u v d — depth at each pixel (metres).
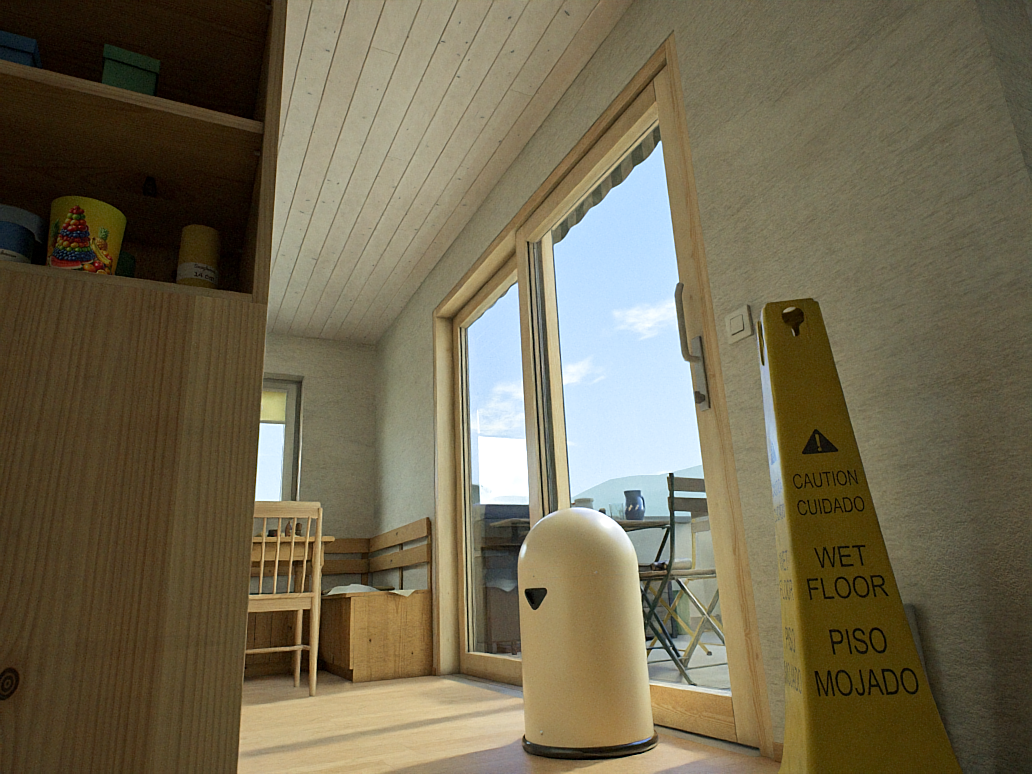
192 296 0.754
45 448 0.654
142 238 1.114
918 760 1.011
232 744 0.653
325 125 2.948
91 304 0.707
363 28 2.459
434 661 3.660
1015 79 1.279
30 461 0.646
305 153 3.133
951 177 1.312
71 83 0.793
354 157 3.170
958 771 0.996
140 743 0.622
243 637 0.683
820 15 1.638
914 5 1.414
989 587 1.188
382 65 2.633
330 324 5.054
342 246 3.956
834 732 1.046
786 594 1.205
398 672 3.579
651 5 2.303
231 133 0.878
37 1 0.962
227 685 0.665
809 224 1.614
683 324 1.958
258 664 4.125
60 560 0.634
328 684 3.483
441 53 2.590
